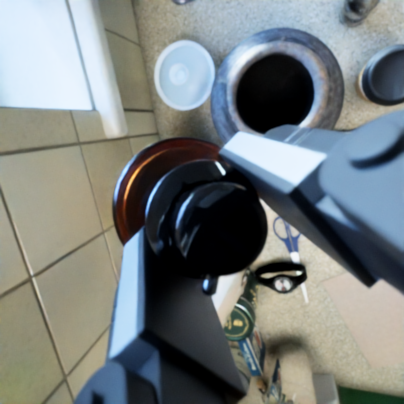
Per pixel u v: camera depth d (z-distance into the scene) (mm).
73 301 301
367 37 405
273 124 465
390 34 397
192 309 54
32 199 265
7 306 234
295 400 448
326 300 532
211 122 503
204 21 461
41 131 283
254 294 505
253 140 55
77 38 357
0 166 239
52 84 378
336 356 558
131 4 482
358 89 379
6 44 381
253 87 458
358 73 420
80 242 318
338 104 349
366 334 525
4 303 232
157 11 478
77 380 296
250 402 653
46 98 387
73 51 356
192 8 461
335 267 510
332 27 414
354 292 510
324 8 411
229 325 469
